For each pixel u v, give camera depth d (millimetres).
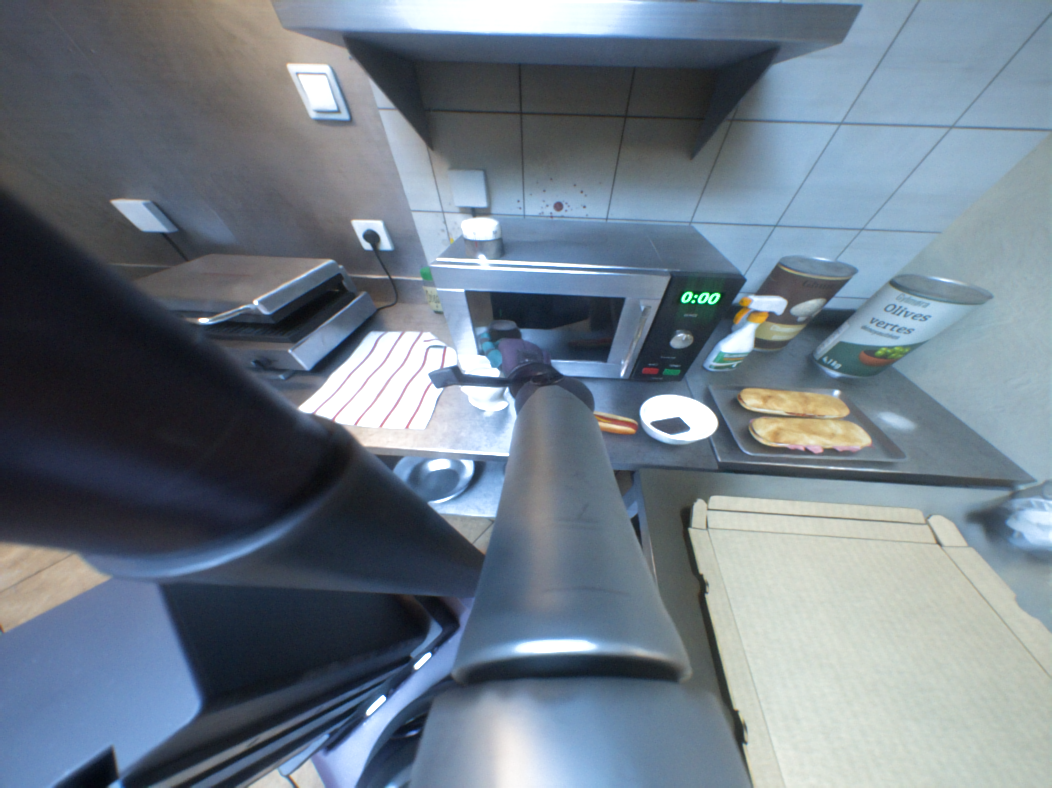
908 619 374
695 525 447
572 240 598
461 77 555
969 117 556
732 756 69
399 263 877
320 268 684
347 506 75
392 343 806
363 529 84
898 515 460
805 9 334
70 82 595
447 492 1184
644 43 380
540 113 589
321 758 320
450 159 661
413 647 319
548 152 639
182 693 114
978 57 498
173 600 139
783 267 679
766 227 734
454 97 578
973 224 663
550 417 209
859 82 529
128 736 106
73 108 628
